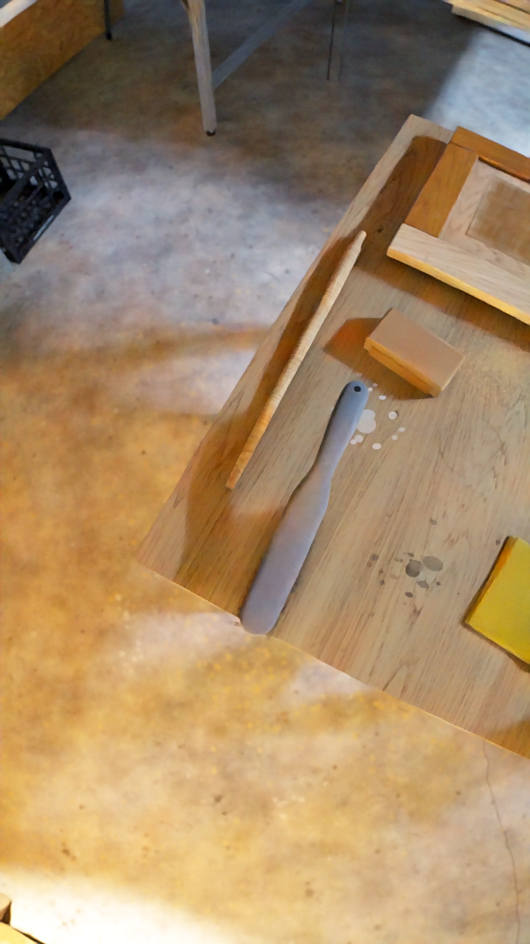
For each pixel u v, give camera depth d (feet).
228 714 4.120
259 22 6.294
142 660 4.225
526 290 2.242
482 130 5.695
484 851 3.796
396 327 2.215
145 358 4.880
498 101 5.867
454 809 3.899
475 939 3.580
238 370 4.842
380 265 2.408
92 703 4.134
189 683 4.181
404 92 5.857
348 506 2.127
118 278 5.109
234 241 5.207
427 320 2.335
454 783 3.956
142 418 4.734
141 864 3.798
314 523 1.923
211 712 4.124
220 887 3.753
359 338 2.310
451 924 3.630
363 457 2.176
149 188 5.413
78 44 6.041
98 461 4.638
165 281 5.091
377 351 2.221
